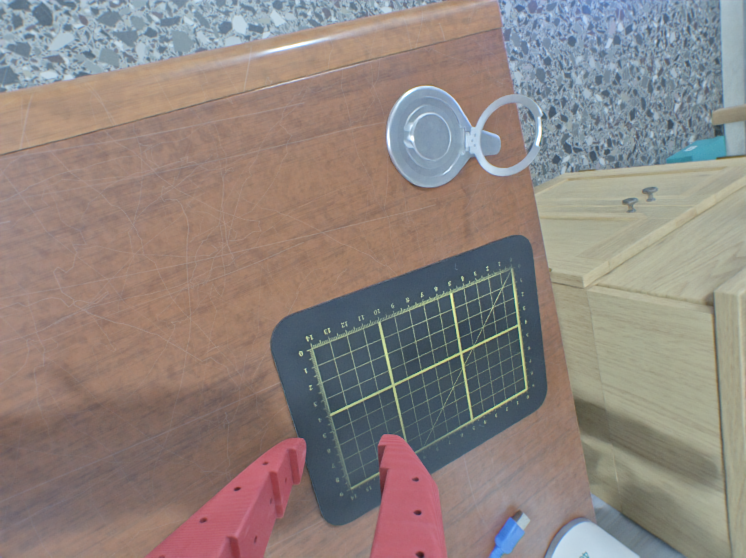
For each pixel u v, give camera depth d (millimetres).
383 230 223
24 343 159
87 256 164
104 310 170
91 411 173
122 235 169
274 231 197
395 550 74
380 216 221
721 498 542
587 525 335
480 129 229
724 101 1700
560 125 1303
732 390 463
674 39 1499
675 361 518
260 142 188
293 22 899
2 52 695
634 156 1491
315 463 221
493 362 270
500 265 261
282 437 214
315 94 197
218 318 191
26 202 154
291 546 225
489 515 294
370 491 241
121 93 162
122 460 181
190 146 176
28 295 158
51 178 156
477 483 284
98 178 163
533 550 323
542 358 292
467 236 250
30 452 165
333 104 201
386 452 104
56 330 163
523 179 263
